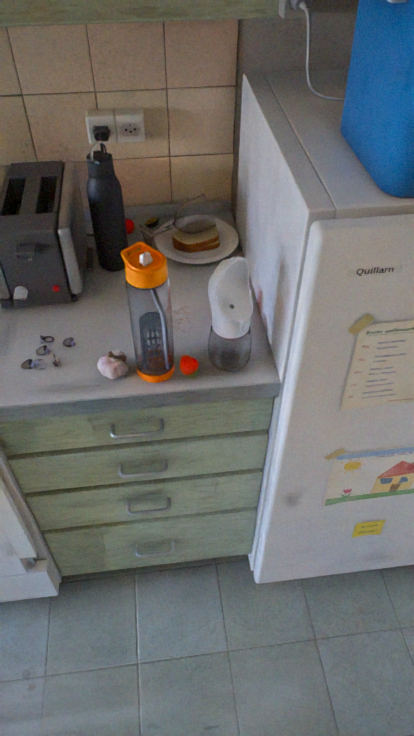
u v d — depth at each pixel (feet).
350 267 2.497
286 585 5.389
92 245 4.278
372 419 3.406
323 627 5.121
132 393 3.239
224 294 3.093
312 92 3.406
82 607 5.240
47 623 5.140
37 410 3.217
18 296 3.551
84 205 4.438
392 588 5.372
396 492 4.134
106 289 3.906
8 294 3.631
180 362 3.286
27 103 3.820
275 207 3.054
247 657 4.944
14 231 3.306
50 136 4.004
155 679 4.820
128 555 4.908
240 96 3.983
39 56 3.618
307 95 3.373
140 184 4.366
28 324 3.651
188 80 3.841
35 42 3.556
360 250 2.433
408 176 2.439
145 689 4.767
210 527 4.709
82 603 5.266
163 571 5.482
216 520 4.630
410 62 2.156
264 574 5.005
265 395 3.380
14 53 3.587
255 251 3.737
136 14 2.555
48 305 3.784
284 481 3.827
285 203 2.830
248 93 3.510
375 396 3.220
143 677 4.831
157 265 2.733
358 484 3.968
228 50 3.733
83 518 4.328
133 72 3.760
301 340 2.819
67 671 4.862
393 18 2.244
